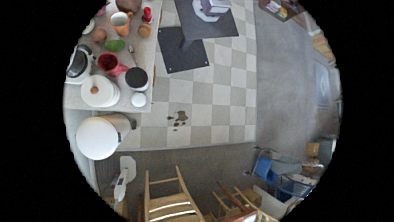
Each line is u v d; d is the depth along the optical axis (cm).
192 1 85.6
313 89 295.7
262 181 212.2
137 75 45.1
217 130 176.1
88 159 104.0
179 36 155.4
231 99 186.8
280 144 232.4
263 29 221.3
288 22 261.1
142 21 56.3
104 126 74.2
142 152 136.8
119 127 89.0
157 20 60.0
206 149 168.7
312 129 290.3
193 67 162.2
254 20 212.7
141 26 51.3
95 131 70.9
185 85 158.9
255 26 212.4
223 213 178.3
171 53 151.1
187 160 157.7
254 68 207.3
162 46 146.8
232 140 186.0
